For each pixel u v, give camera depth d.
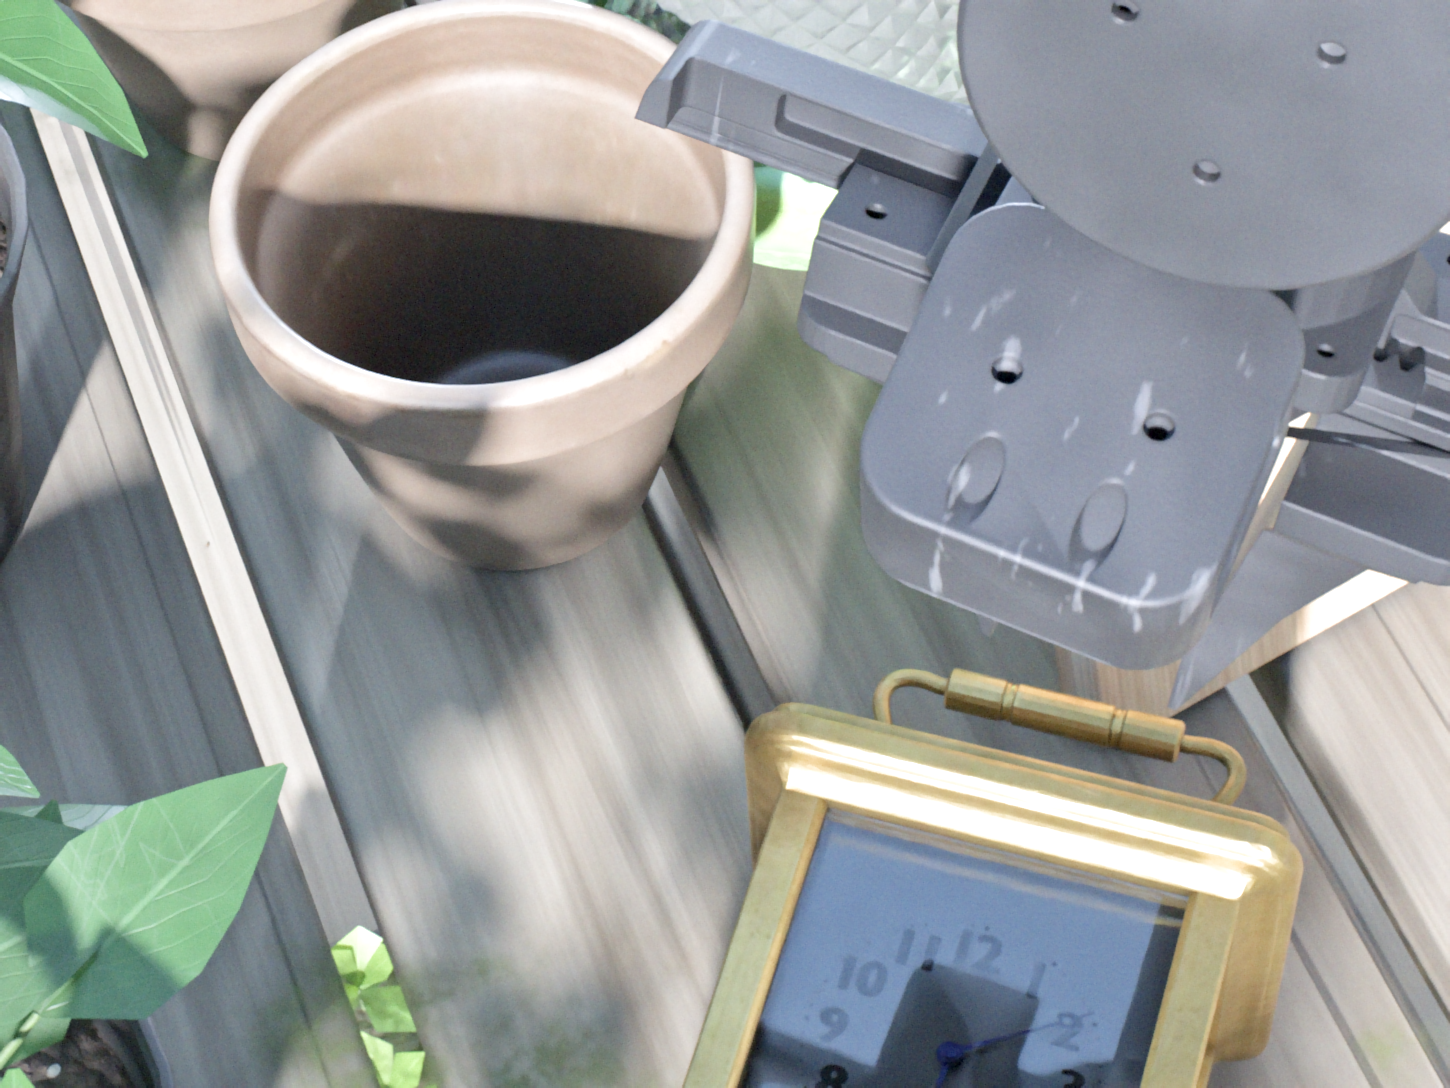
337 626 0.812
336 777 0.787
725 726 0.784
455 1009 0.747
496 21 0.796
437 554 0.822
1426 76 0.399
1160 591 0.439
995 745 0.773
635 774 0.779
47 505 0.843
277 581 0.822
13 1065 0.653
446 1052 0.741
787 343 0.850
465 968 0.753
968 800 0.666
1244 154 0.415
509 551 0.801
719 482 0.826
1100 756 0.769
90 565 0.831
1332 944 0.734
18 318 0.881
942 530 0.447
